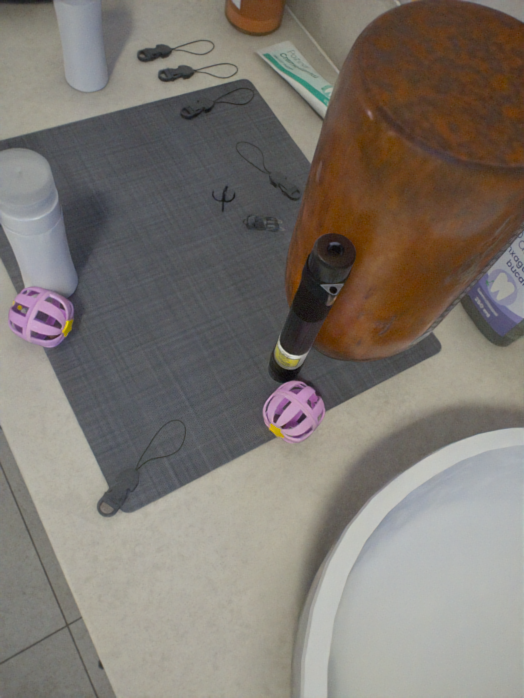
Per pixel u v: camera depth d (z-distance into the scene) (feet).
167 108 1.972
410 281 1.128
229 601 1.347
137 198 1.788
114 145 1.862
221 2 2.272
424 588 1.366
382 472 1.549
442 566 1.394
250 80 2.111
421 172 0.904
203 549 1.386
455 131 0.904
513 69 0.986
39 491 1.378
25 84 1.915
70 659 3.486
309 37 2.270
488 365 1.757
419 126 0.897
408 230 1.004
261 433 1.531
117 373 1.533
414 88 0.932
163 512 1.407
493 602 1.387
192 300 1.667
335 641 1.254
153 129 1.921
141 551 1.360
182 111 1.971
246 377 1.593
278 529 1.437
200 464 1.467
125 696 1.231
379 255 1.090
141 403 1.509
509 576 1.415
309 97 2.058
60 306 1.587
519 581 1.415
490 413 1.686
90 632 1.273
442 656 1.318
